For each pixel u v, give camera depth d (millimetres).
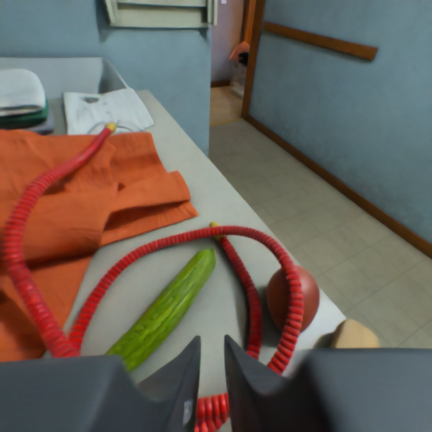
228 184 437
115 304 268
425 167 1356
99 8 1025
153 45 1198
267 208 1716
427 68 1229
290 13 1824
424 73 1244
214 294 283
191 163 479
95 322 253
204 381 221
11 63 996
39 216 265
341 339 223
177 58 1290
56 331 208
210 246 334
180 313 240
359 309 1213
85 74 1123
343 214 1718
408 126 1366
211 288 288
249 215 382
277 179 1978
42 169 370
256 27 2155
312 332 258
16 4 924
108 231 335
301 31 1767
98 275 292
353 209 1764
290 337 202
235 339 249
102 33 1079
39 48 1022
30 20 963
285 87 2088
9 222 236
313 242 1513
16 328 241
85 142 406
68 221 269
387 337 1125
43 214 266
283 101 2162
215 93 3385
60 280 277
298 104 2018
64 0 968
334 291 1276
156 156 431
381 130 1496
